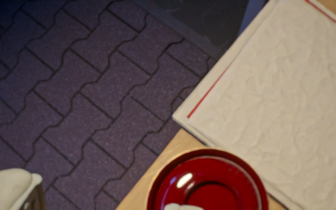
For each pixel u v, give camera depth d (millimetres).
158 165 487
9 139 1391
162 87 1445
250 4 1031
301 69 506
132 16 1521
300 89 498
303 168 472
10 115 1415
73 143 1389
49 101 1429
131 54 1478
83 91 1440
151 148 1387
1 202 95
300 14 528
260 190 422
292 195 463
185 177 399
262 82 501
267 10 529
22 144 1387
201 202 391
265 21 524
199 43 1485
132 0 1533
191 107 492
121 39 1495
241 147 478
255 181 425
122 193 1344
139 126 1407
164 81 1452
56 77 1455
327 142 480
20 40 1496
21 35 1502
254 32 520
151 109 1424
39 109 1422
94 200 1339
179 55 1478
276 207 474
